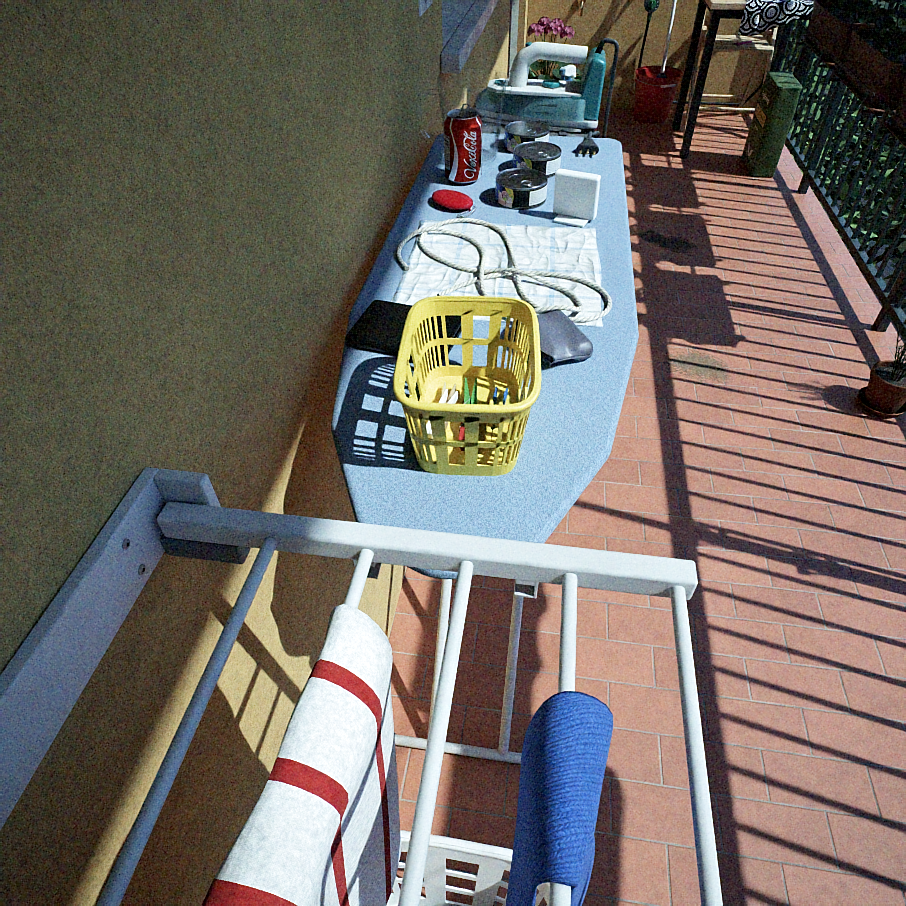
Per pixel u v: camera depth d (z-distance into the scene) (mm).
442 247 965
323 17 729
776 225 2941
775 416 2000
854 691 1367
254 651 711
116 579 433
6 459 349
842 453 1879
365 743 372
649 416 2008
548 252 950
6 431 347
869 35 2200
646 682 1387
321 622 947
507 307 678
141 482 460
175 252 487
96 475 422
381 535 447
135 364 452
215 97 521
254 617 702
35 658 367
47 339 369
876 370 1988
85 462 411
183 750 351
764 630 1472
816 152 3046
